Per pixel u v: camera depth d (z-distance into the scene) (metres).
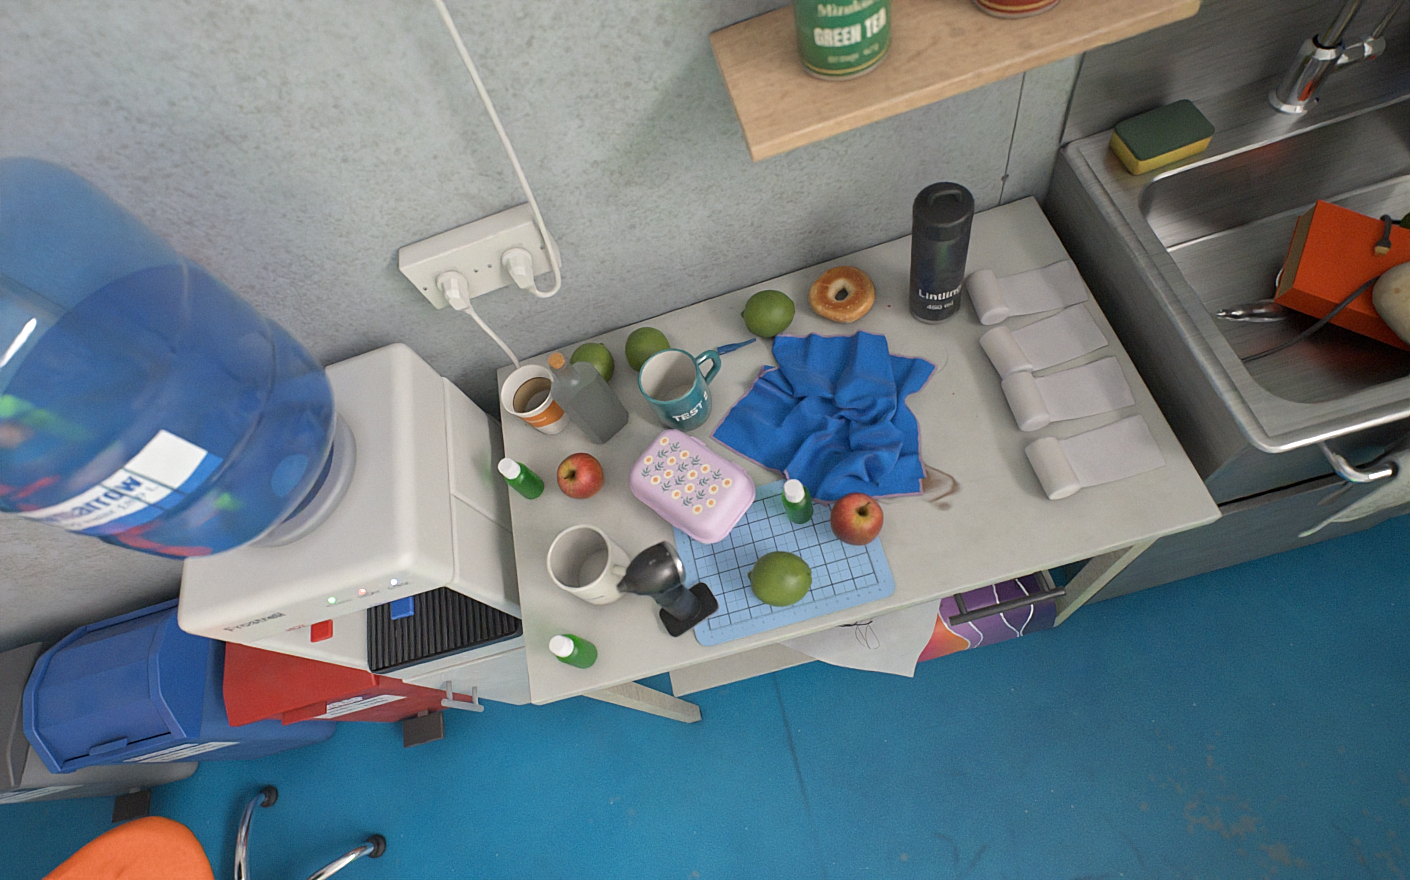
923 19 0.645
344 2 0.610
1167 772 1.323
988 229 1.005
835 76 0.631
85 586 1.447
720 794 1.480
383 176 0.769
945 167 0.938
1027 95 0.860
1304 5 0.818
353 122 0.707
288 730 1.576
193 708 1.341
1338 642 1.346
